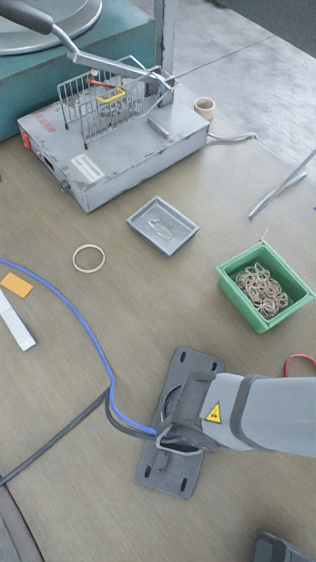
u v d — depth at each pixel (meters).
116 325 0.566
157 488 0.449
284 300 0.572
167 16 0.847
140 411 0.505
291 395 0.278
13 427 0.488
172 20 0.865
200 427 0.351
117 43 0.765
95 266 0.617
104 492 0.454
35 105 0.744
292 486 0.464
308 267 0.633
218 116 0.824
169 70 0.978
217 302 0.592
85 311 0.576
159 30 0.880
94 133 0.689
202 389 0.383
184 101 0.846
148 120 0.705
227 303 0.592
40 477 0.459
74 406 0.505
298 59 2.398
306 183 0.731
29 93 0.716
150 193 0.703
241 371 0.538
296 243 0.657
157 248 0.635
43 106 0.758
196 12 2.663
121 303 0.585
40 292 0.589
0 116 0.710
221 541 0.432
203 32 2.517
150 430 0.407
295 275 0.565
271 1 0.599
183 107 0.741
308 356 0.546
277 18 0.606
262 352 0.554
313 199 0.711
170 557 0.422
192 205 0.692
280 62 2.367
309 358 0.549
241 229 0.668
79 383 0.520
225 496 0.457
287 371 0.541
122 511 0.444
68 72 0.740
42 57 0.695
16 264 0.613
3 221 0.656
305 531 0.440
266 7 0.611
